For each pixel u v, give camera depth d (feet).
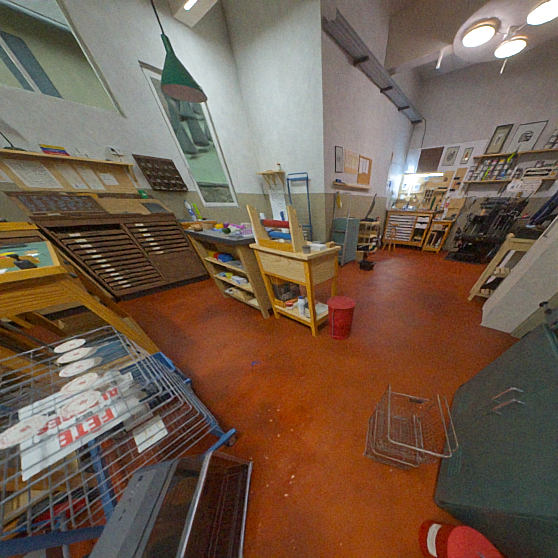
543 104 10.545
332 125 8.382
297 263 4.400
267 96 8.589
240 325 6.683
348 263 13.612
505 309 6.075
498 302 6.074
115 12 5.922
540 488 1.369
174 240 8.530
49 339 5.911
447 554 1.812
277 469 3.101
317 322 5.884
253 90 8.786
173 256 8.758
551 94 10.237
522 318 5.949
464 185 14.348
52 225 5.915
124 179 7.500
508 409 2.155
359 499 2.798
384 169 13.494
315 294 8.989
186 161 8.799
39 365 3.175
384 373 4.869
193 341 5.898
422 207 16.729
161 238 8.099
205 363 5.105
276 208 12.432
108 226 7.692
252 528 2.539
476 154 13.059
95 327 5.246
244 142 10.180
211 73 8.109
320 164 9.059
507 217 11.716
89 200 6.708
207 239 5.847
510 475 1.666
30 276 2.658
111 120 6.708
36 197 5.953
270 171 10.402
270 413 3.919
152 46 6.700
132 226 7.300
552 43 9.427
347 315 5.189
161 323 6.741
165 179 8.415
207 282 10.170
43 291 2.858
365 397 4.264
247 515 2.644
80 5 5.480
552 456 1.409
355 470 3.100
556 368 1.814
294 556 2.342
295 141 9.088
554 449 1.422
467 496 2.035
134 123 7.121
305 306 5.549
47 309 6.564
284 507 2.717
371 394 4.332
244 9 7.179
